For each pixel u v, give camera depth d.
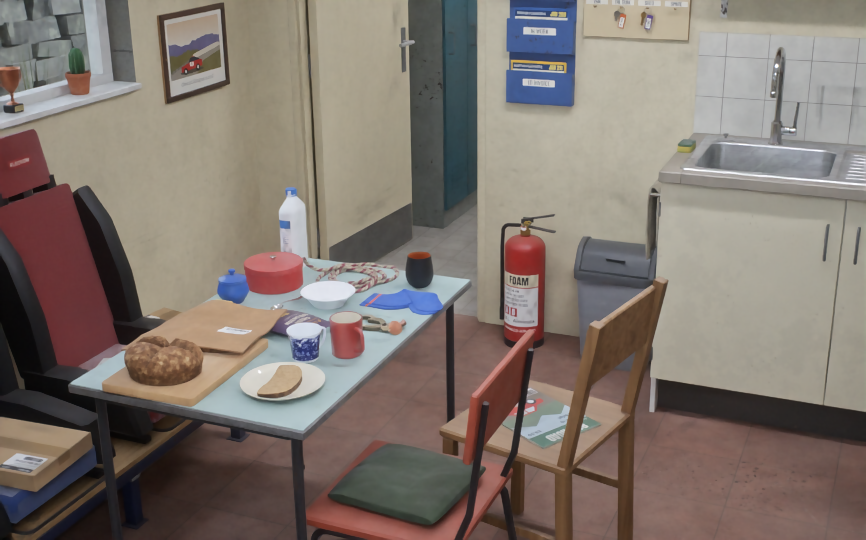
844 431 3.822
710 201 3.686
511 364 2.512
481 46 4.454
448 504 2.576
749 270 3.706
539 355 4.513
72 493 3.153
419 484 2.638
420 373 4.370
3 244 3.370
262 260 3.231
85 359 3.690
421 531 2.536
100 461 3.202
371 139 5.393
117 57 4.193
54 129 3.821
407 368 4.415
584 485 3.567
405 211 5.812
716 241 3.720
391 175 5.623
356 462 2.833
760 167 4.008
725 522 3.356
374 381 4.308
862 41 3.874
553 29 4.275
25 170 3.555
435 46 5.781
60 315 3.615
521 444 2.910
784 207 3.596
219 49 4.653
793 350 3.732
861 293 3.584
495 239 4.698
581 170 4.450
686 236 3.756
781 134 3.986
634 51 4.218
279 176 5.030
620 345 2.818
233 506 3.481
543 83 4.359
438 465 2.717
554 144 4.461
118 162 4.154
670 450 3.771
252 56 4.890
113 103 4.088
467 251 5.736
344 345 2.738
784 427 3.904
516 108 4.478
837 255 3.576
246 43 4.853
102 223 3.729
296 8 4.754
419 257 3.233
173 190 4.491
